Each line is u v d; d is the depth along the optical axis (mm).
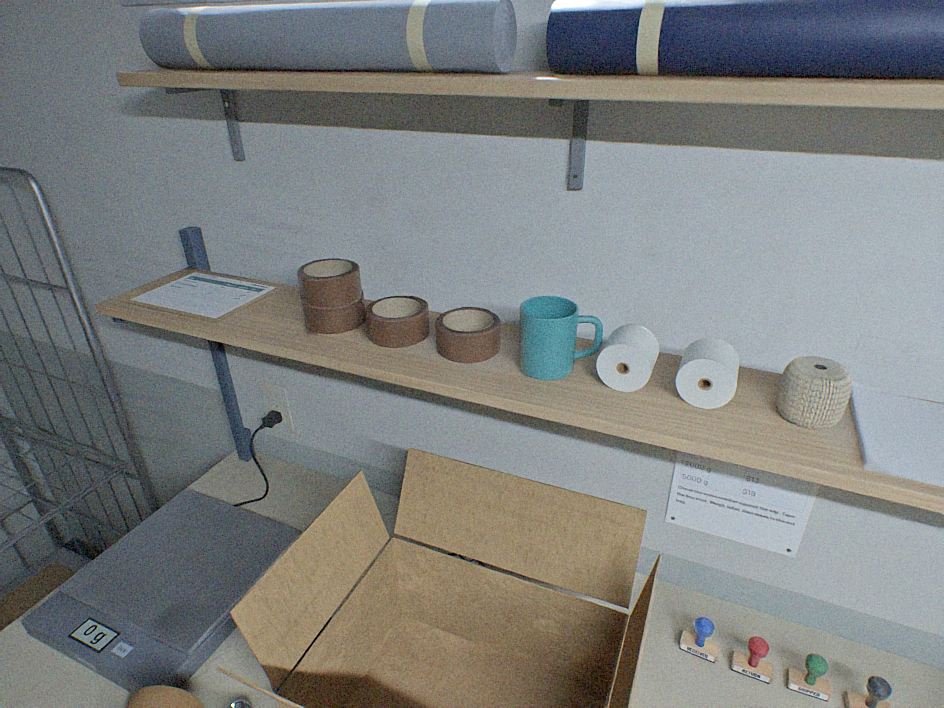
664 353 892
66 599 1086
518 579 921
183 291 1120
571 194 914
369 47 814
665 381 821
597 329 819
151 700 811
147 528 1224
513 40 810
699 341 782
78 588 1093
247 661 1020
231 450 1618
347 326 965
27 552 2197
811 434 710
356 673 962
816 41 613
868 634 1048
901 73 610
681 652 1025
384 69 846
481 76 753
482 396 803
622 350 773
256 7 883
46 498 2224
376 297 1165
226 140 1144
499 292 1045
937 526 860
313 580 838
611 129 847
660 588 1143
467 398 816
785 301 855
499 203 969
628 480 1051
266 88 866
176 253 1350
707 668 999
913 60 592
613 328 986
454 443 1187
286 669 784
